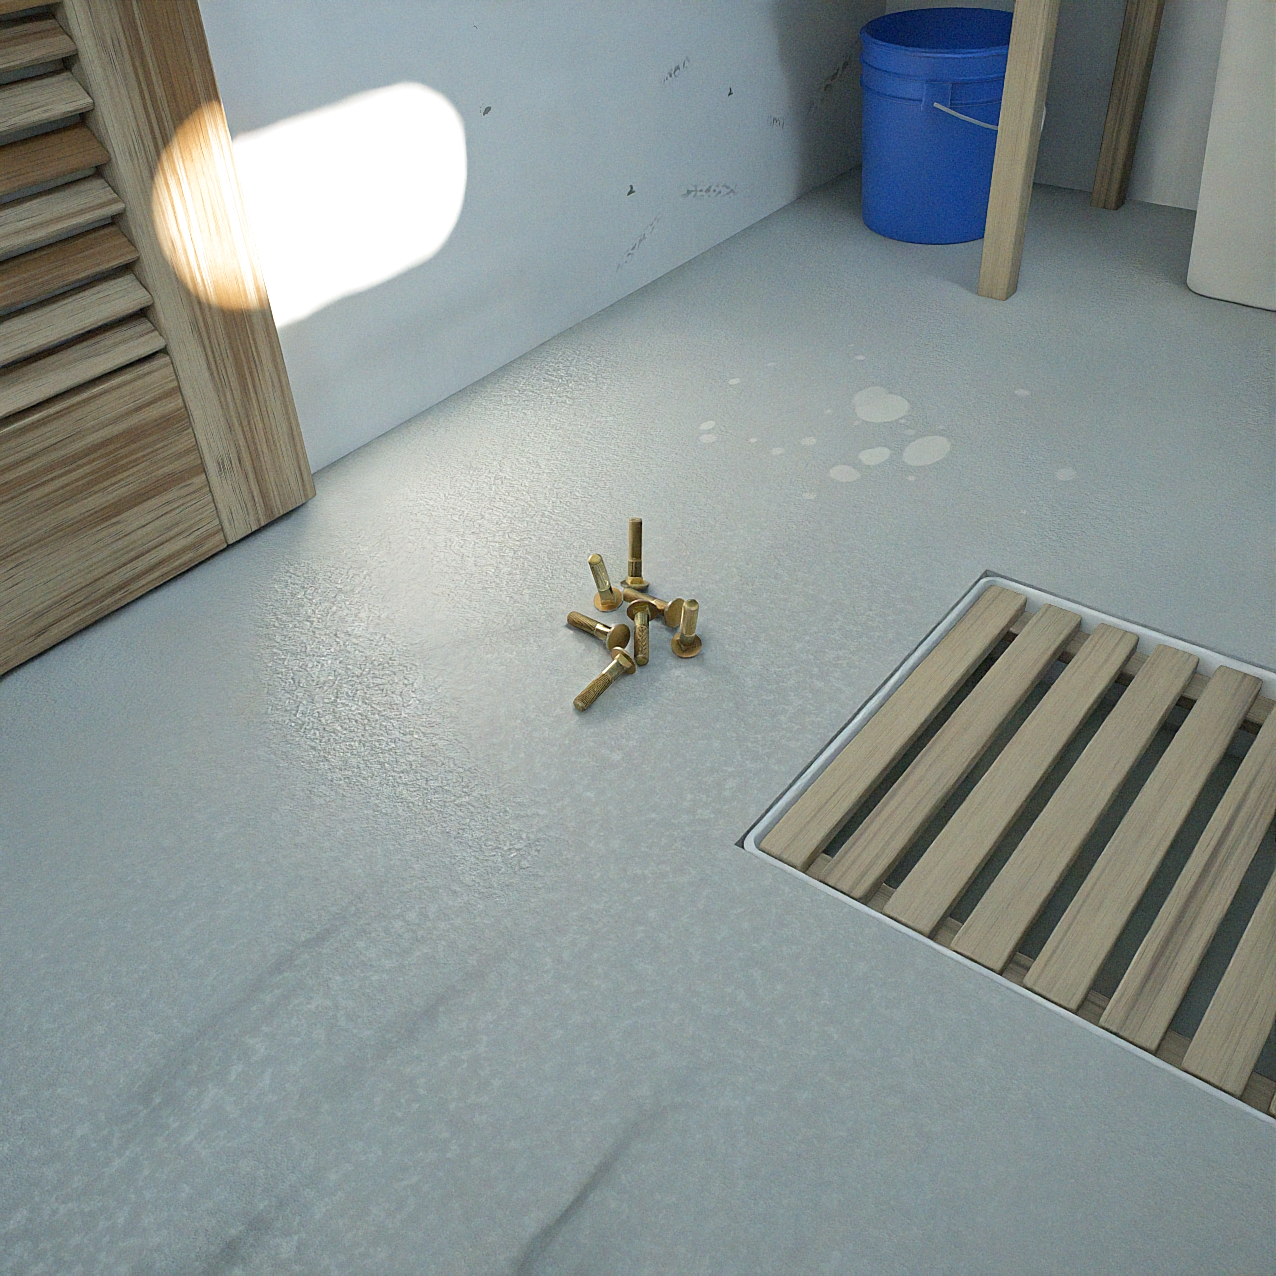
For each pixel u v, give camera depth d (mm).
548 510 1066
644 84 1308
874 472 1089
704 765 814
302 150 1002
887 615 929
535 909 727
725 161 1473
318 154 1016
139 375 904
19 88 784
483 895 737
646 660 890
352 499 1095
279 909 736
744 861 748
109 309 870
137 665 925
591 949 703
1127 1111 611
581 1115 623
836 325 1325
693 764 815
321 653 926
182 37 837
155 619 969
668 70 1331
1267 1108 627
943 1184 587
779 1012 664
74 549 914
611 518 1051
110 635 956
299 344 1069
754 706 857
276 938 719
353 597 980
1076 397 1177
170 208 875
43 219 815
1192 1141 597
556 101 1213
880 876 740
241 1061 657
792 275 1435
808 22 1508
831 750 821
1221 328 1276
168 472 953
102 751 852
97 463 903
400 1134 620
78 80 806
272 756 840
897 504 1047
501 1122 622
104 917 738
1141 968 679
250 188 977
